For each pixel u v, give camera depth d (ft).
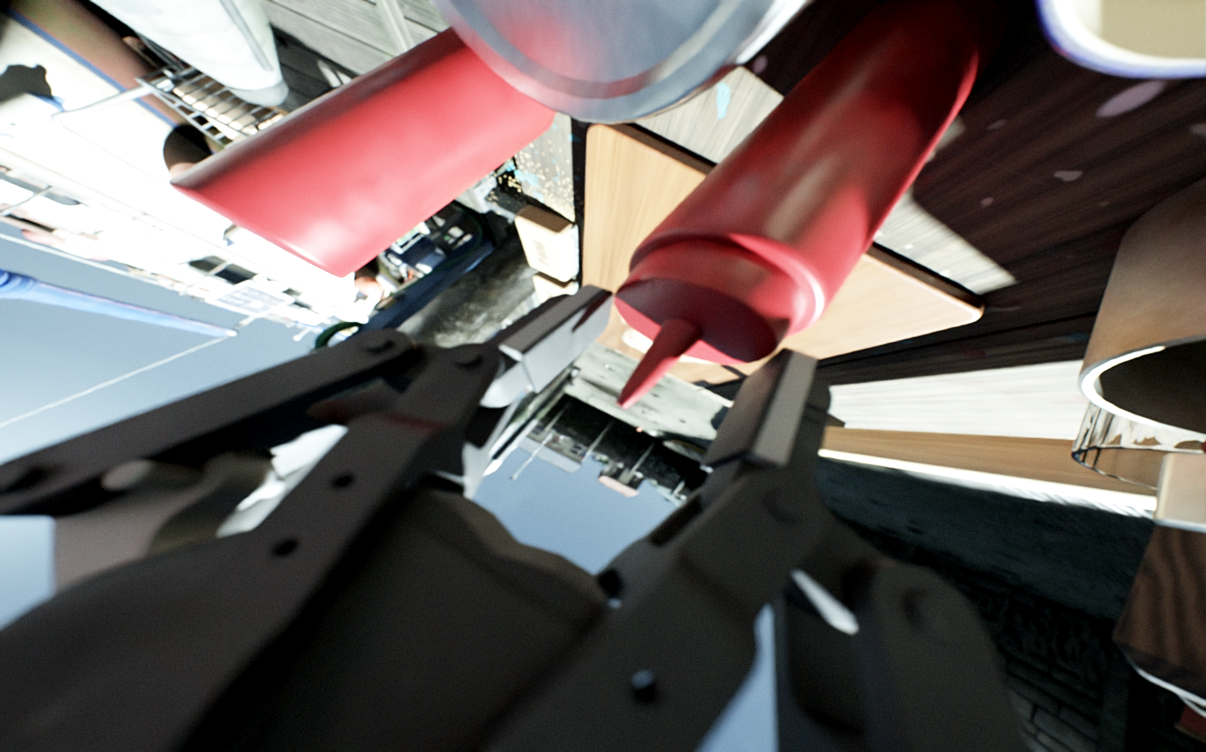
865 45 0.280
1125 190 0.392
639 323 0.299
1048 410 0.810
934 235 0.545
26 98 5.688
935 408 1.046
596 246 1.026
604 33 0.223
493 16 0.248
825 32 0.386
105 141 6.818
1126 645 0.224
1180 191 0.366
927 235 0.551
